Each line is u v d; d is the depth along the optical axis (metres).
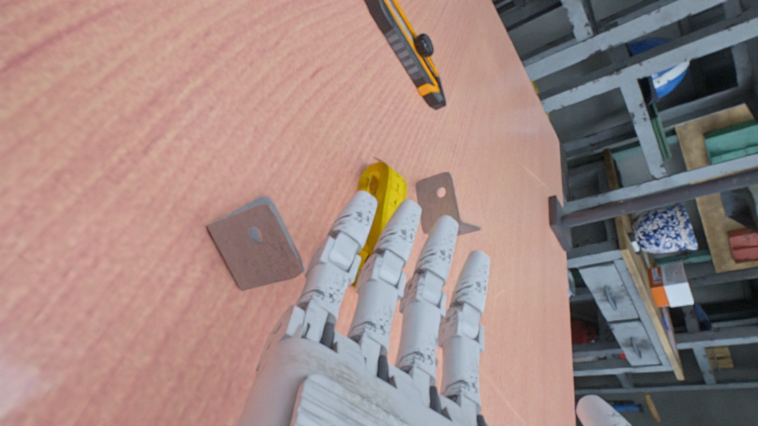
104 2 0.169
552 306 0.533
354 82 0.301
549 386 0.454
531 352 0.437
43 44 0.147
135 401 0.142
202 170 0.185
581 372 2.175
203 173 0.185
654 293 1.747
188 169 0.180
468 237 0.386
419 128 0.363
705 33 1.156
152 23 0.184
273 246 0.164
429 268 0.180
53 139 0.142
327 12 0.296
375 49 0.337
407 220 0.183
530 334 0.448
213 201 0.186
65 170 0.143
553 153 0.767
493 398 0.346
